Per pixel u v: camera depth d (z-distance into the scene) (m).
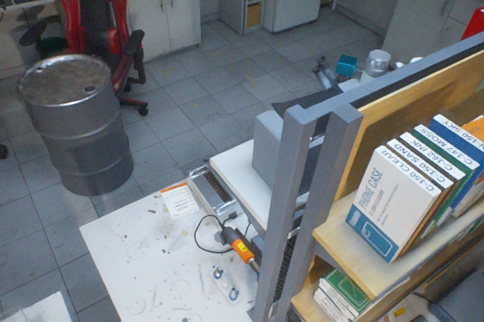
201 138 2.798
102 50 2.707
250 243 1.206
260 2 3.748
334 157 0.514
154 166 2.592
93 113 1.993
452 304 1.148
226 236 1.211
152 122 2.896
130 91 3.146
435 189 0.481
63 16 2.953
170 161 2.629
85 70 2.097
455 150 0.532
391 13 3.755
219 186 1.414
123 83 2.531
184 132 2.837
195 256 1.282
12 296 1.947
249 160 0.881
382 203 0.557
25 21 3.026
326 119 0.553
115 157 2.296
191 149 2.716
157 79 3.275
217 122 2.926
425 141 0.553
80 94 1.951
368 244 0.626
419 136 0.558
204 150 2.715
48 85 1.991
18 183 2.445
